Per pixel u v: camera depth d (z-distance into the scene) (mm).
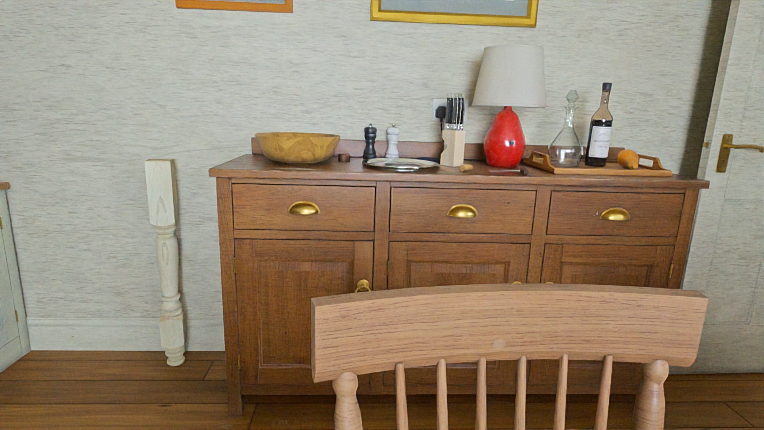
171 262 1788
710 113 1713
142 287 1956
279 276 1487
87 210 1867
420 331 487
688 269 1825
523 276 1525
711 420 1663
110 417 1577
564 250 1511
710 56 1842
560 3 1767
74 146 1805
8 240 1836
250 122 1816
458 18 1741
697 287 1848
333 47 1764
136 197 1864
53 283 1933
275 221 1439
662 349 513
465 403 1715
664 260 1536
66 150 1807
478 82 1604
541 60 1529
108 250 1911
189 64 1754
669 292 506
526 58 1495
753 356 1952
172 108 1789
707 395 1814
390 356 483
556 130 1883
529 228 1486
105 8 1693
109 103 1773
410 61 1791
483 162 1781
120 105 1777
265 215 1433
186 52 1743
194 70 1760
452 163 1609
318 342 451
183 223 1899
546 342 515
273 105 1805
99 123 1789
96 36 1714
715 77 1863
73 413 1591
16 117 1769
